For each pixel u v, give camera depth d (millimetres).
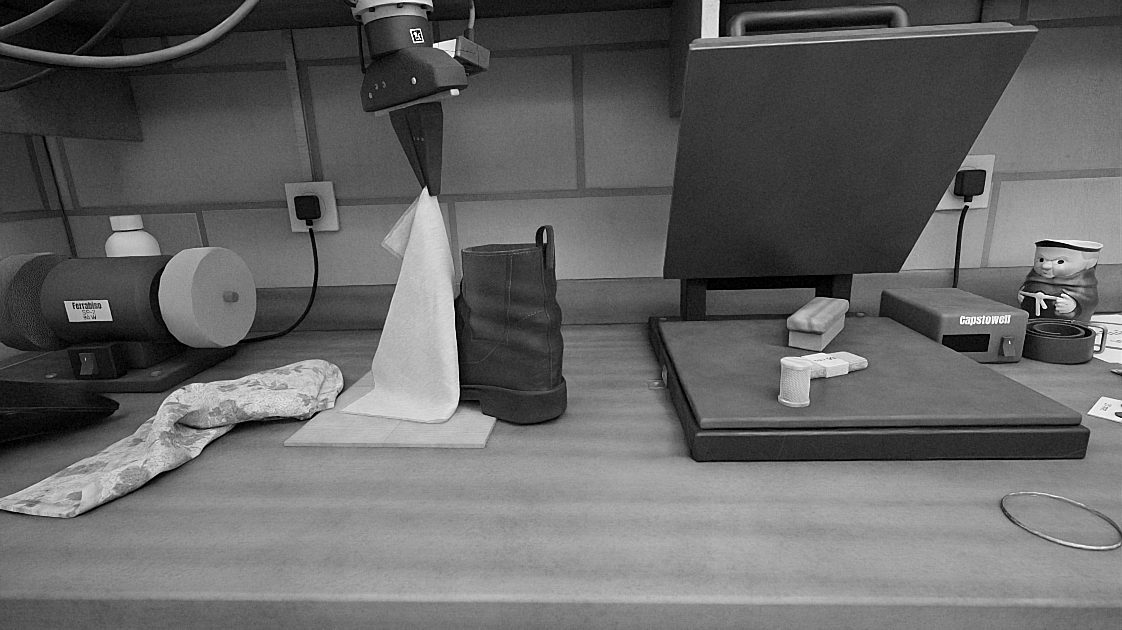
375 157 930
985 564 365
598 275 963
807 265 743
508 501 455
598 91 885
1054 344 696
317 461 533
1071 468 471
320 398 655
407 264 614
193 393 577
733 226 694
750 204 667
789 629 347
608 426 581
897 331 722
